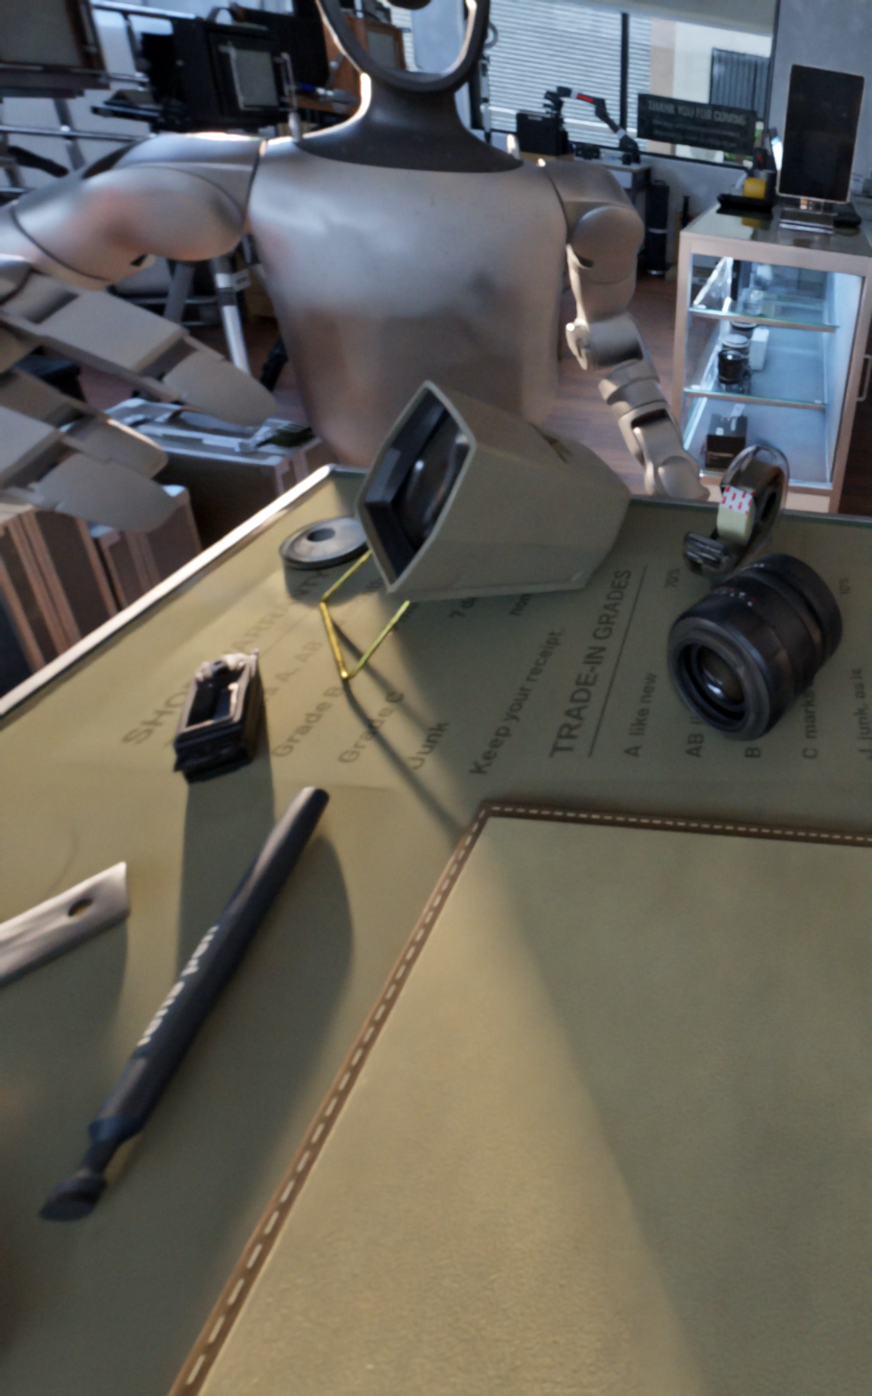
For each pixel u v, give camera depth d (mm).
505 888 229
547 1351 148
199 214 427
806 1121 187
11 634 903
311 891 225
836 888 245
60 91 1279
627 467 2124
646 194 4264
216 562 360
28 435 249
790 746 304
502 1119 179
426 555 287
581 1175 172
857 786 291
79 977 197
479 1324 149
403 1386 141
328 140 465
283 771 260
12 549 877
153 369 283
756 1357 151
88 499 262
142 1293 150
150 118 1428
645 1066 193
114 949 204
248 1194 165
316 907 221
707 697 315
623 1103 185
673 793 275
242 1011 195
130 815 238
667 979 213
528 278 534
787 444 1832
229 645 308
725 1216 169
